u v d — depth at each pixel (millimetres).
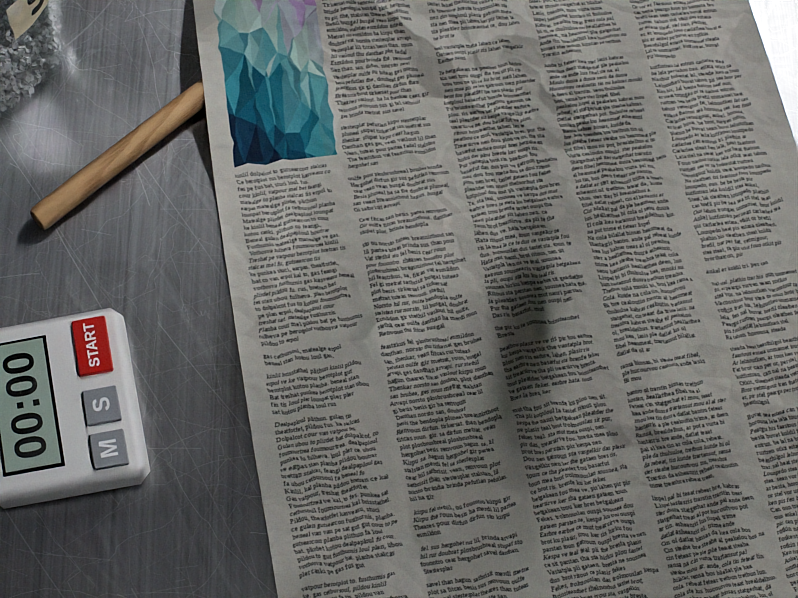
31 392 688
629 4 804
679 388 719
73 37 785
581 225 750
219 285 732
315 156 760
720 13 804
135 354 717
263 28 774
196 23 778
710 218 755
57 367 694
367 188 755
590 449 706
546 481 699
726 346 728
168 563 678
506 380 718
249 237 741
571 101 778
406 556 683
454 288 735
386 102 773
